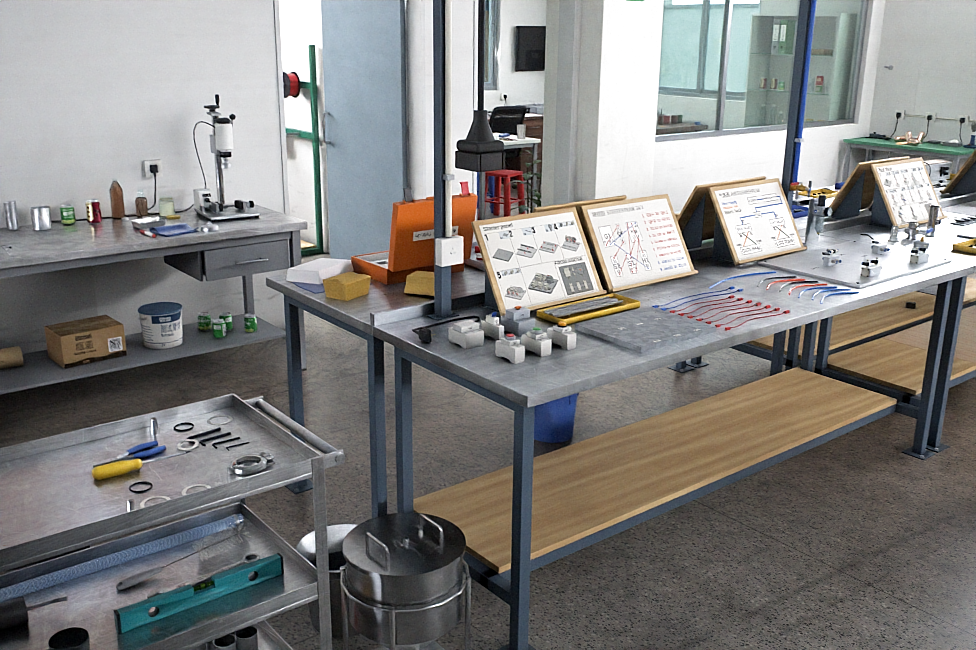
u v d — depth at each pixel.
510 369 2.652
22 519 1.956
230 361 5.195
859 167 4.633
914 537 3.483
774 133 8.324
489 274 3.107
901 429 4.422
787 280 3.613
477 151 1.623
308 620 2.955
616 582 3.178
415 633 2.495
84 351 4.582
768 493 3.798
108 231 4.553
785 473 3.971
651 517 3.263
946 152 8.195
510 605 2.763
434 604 2.476
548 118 7.078
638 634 2.907
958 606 3.069
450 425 4.403
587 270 3.350
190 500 1.999
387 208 6.407
